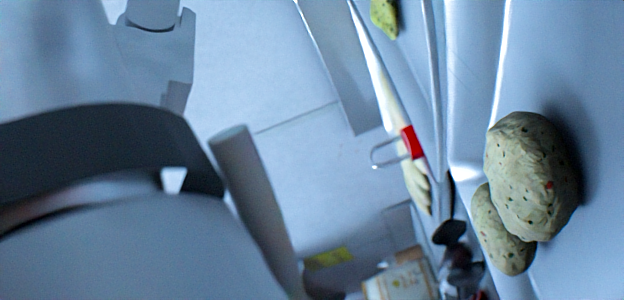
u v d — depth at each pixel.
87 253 0.053
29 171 0.060
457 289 0.570
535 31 0.162
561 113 0.159
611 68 0.112
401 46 0.531
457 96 0.252
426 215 0.852
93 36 0.084
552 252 0.206
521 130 0.165
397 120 0.616
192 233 0.060
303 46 0.844
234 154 0.076
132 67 0.115
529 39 0.171
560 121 0.162
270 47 0.835
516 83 0.202
